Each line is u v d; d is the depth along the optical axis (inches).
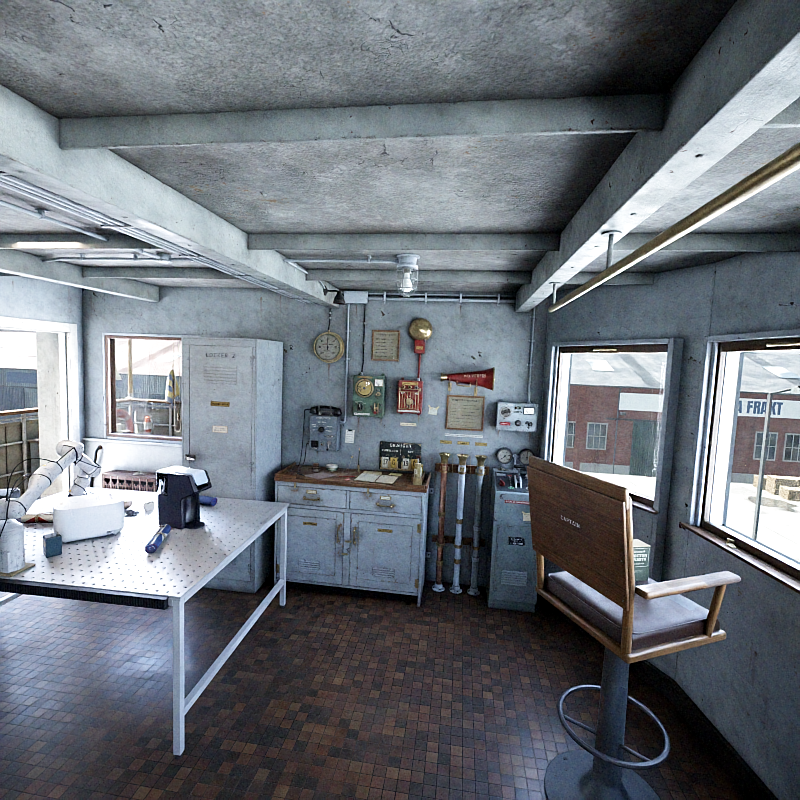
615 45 30.80
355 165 51.40
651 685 101.38
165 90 38.16
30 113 40.74
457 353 139.16
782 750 70.42
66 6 29.23
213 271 115.79
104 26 30.90
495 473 135.02
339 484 130.06
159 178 57.50
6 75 36.92
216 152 49.48
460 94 37.09
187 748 80.72
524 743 84.62
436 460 142.82
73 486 104.05
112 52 33.56
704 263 90.68
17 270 103.62
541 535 72.86
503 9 28.07
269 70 34.95
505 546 127.45
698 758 82.82
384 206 64.63
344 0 27.85
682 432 95.88
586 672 105.10
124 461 158.73
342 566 132.79
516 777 77.55
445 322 138.92
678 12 27.77
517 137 43.69
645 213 46.71
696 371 93.14
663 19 28.37
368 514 130.38
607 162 48.21
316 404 147.08
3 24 31.08
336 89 37.07
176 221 61.82
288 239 80.93
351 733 85.35
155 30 31.09
